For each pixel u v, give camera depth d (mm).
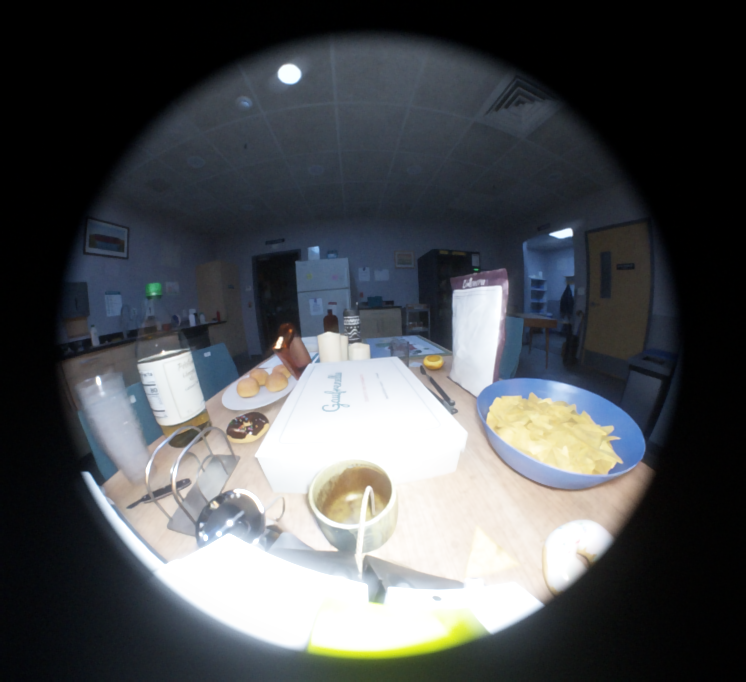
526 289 3201
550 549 76
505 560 94
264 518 101
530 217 2588
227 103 620
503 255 3605
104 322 1038
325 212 2905
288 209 2599
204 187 1485
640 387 621
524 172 1469
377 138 1304
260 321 3552
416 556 121
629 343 1265
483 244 3525
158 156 764
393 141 1345
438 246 3481
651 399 527
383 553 128
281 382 509
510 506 150
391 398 316
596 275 1648
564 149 891
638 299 1093
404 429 231
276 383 500
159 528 100
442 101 816
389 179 2043
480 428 307
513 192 1958
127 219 1115
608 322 1562
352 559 55
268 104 753
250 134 998
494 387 305
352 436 223
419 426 234
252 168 1461
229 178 1500
